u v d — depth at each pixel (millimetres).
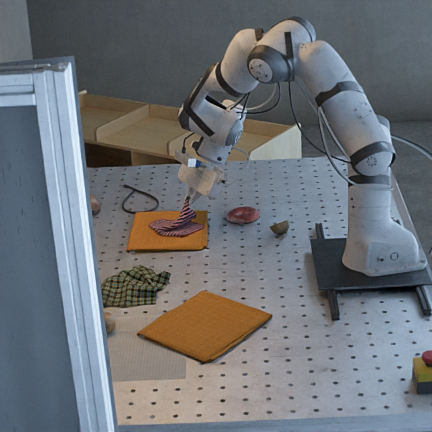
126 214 3104
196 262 2776
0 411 1417
